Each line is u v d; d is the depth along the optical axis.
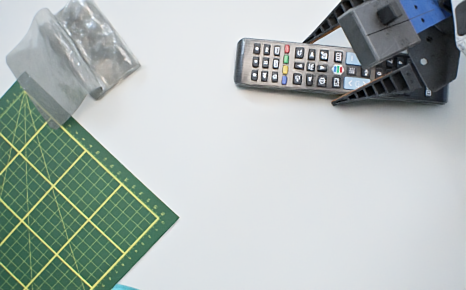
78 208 0.659
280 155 0.662
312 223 0.661
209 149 0.662
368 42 0.444
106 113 0.663
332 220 0.661
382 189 0.661
